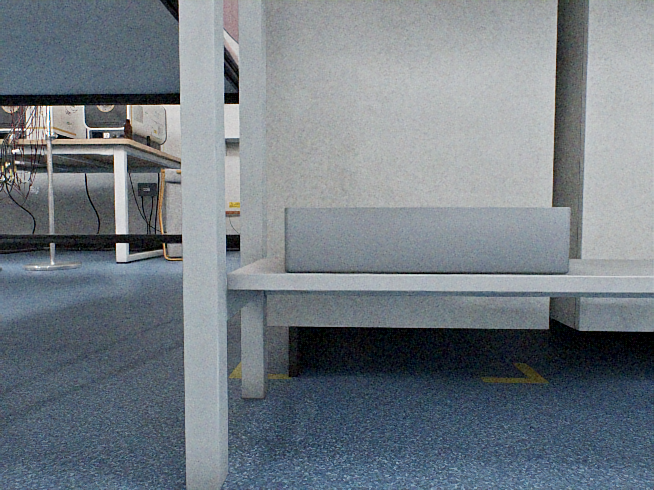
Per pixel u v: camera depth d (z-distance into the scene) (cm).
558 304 85.0
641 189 75.7
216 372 46.0
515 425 62.0
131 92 182.5
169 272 245.1
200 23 44.3
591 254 76.6
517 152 77.2
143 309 142.8
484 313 78.9
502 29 76.2
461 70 76.9
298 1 77.5
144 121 347.5
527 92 76.6
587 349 98.7
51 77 163.5
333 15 77.3
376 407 67.9
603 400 70.7
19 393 73.3
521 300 78.5
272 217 79.6
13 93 184.1
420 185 78.2
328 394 73.0
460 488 47.4
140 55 141.6
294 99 78.4
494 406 68.3
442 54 76.9
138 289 184.4
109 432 59.8
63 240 188.6
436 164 77.9
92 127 324.7
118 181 292.1
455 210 48.1
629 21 74.3
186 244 45.5
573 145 79.5
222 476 47.6
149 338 107.6
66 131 318.6
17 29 122.5
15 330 115.4
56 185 432.6
